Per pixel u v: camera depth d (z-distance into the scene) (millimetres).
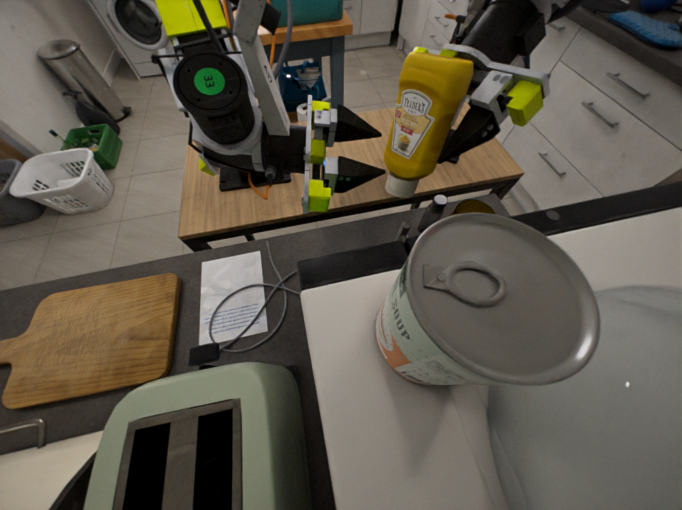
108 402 403
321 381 180
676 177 996
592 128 1183
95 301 468
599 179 1197
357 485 152
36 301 489
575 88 1217
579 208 253
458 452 159
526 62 280
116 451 219
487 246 112
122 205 1788
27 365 415
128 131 2200
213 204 587
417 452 159
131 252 1597
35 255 1598
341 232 555
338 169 262
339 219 1696
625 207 253
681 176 998
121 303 465
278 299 482
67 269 1545
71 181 1719
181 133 2173
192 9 269
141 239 1644
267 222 568
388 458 158
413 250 107
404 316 111
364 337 194
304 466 317
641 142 1029
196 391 241
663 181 1003
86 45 2359
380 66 2667
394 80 2529
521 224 113
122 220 1723
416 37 2415
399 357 145
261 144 263
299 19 1084
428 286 102
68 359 419
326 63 2718
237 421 228
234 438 222
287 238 550
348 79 2552
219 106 194
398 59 2733
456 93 230
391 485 152
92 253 1598
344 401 173
